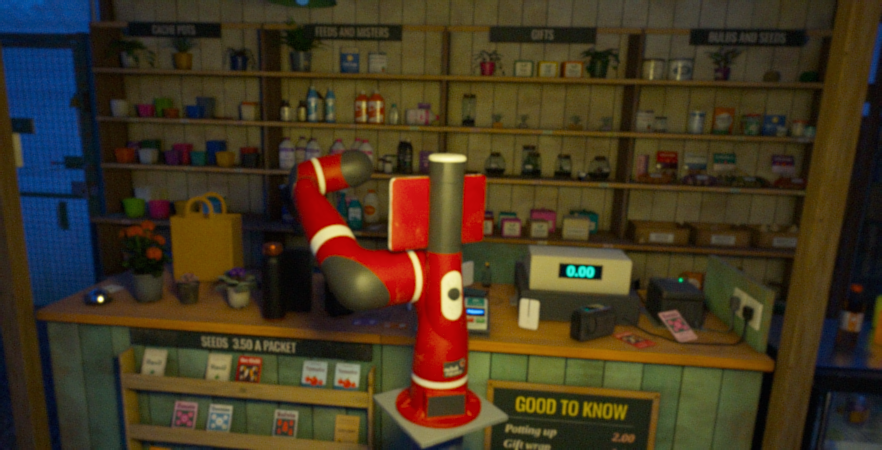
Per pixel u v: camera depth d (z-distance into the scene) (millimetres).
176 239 2252
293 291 1947
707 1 3311
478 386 1819
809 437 1734
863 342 1939
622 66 3435
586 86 3480
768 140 3166
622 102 3469
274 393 1831
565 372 1787
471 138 3623
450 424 1262
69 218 4139
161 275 2032
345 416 1891
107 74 3627
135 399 1952
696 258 3622
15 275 1825
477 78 3269
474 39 3497
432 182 1225
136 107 3828
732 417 1749
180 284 2021
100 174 4036
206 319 1874
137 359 1937
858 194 3400
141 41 3728
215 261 2265
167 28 3402
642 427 1773
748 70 3365
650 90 3444
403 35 3538
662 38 3376
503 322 1922
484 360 1798
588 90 3483
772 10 3285
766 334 1713
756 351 1738
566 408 1788
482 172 3660
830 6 3244
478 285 2329
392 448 1900
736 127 3434
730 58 3234
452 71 3552
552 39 3177
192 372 1924
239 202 3883
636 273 3684
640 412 1763
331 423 1906
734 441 1765
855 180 3424
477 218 1333
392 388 1854
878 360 1794
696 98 3426
